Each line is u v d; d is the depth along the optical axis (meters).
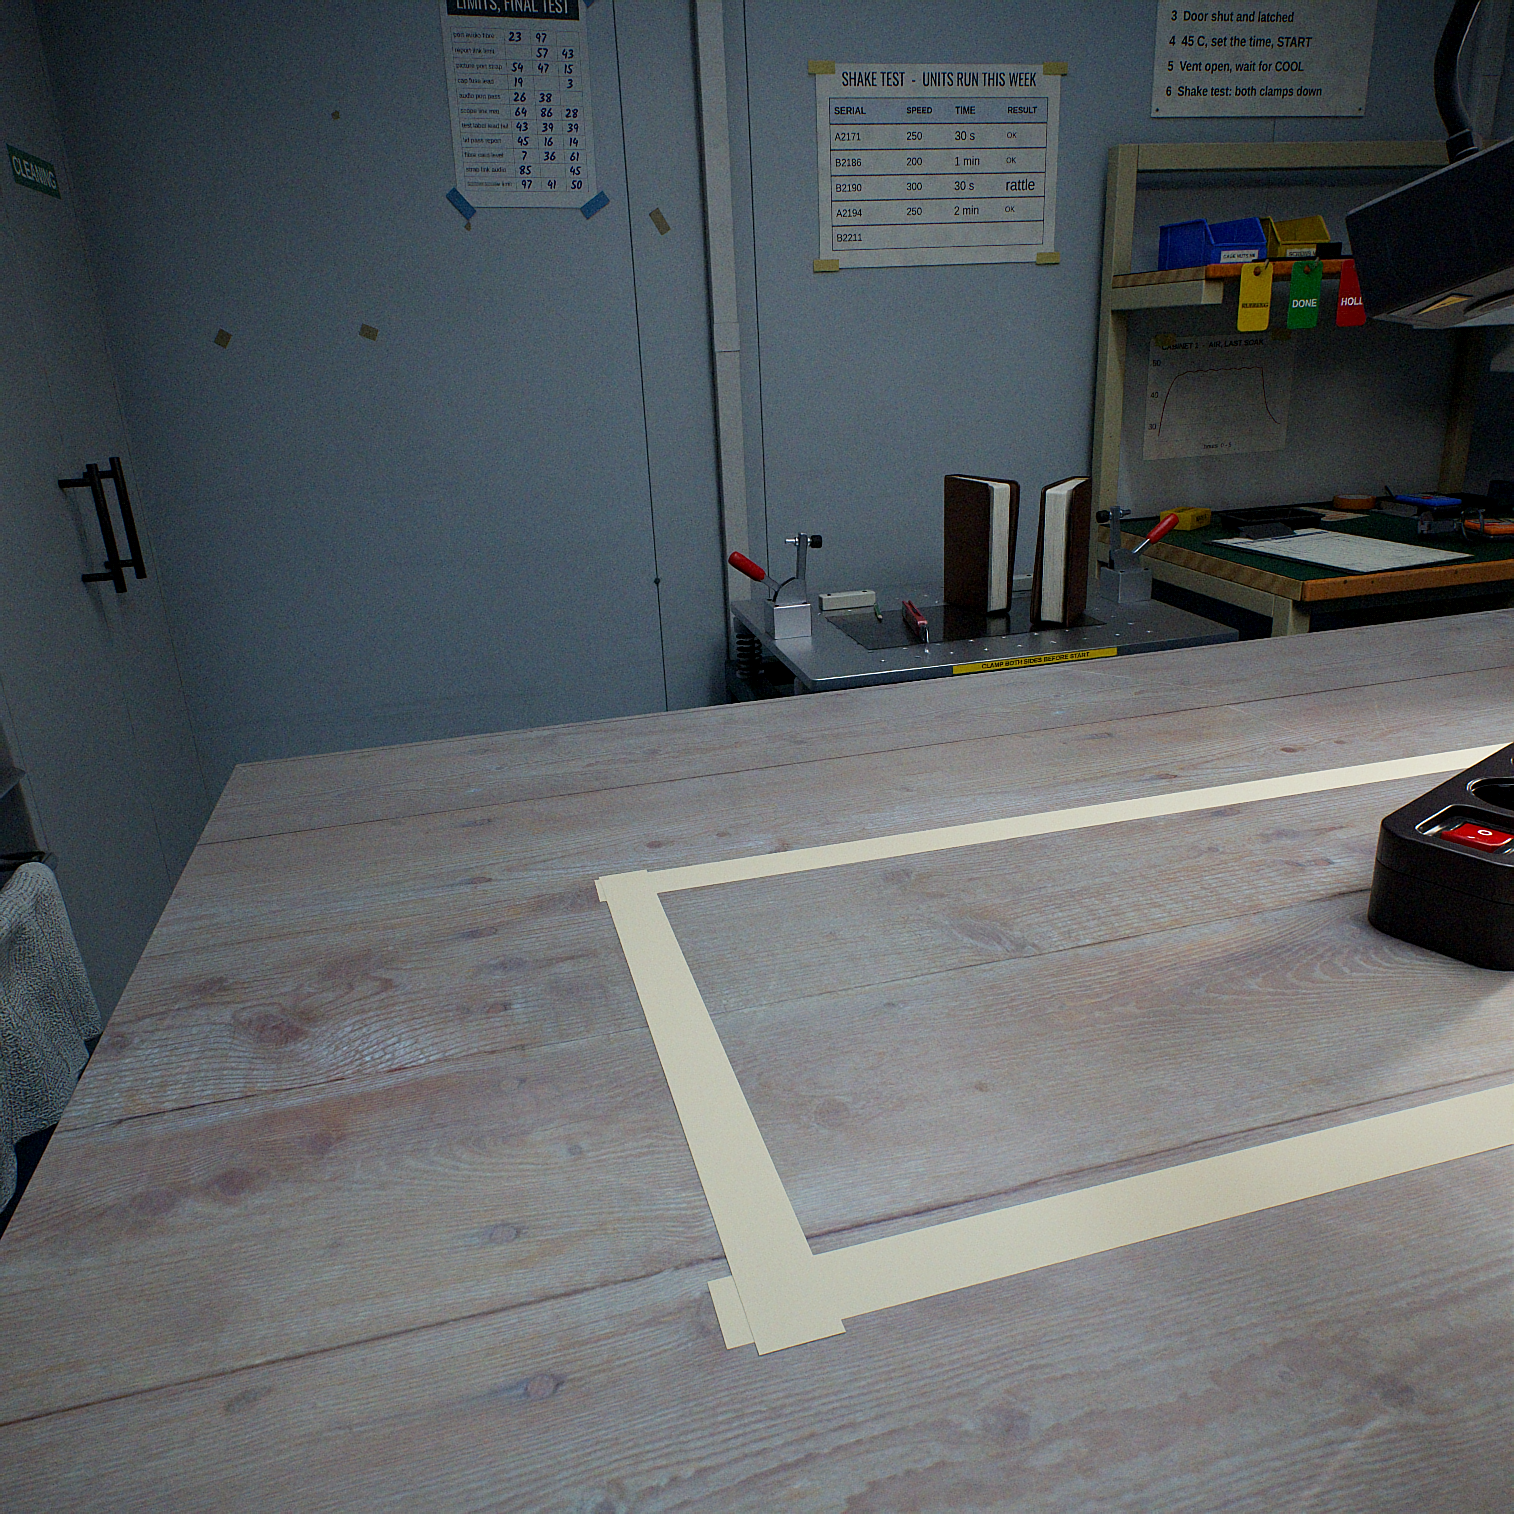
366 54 1.638
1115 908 0.656
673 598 2.002
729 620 2.017
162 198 1.635
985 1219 0.432
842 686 1.479
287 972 0.629
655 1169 0.467
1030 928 0.639
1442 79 0.346
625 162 1.765
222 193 1.650
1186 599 2.251
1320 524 1.972
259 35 1.601
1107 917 0.647
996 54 1.843
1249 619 2.301
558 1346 0.386
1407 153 1.990
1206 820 0.765
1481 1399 0.352
